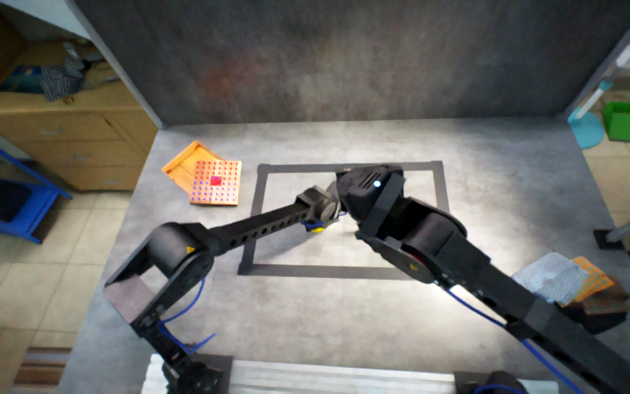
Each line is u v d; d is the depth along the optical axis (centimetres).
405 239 38.5
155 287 102.3
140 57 109.1
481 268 35.1
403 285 94.7
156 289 102.0
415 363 84.3
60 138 178.7
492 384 62.7
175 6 93.0
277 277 99.8
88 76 169.0
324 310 93.4
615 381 30.6
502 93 112.5
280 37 99.3
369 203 38.5
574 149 111.8
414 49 100.0
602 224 97.6
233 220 111.7
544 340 35.2
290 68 109.1
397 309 91.5
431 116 124.2
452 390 77.2
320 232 106.0
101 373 91.1
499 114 121.1
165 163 128.0
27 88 168.9
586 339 32.4
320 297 95.4
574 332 32.7
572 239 96.3
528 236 98.1
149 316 42.7
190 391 68.1
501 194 106.1
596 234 95.2
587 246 94.8
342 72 109.2
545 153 112.2
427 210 40.3
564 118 118.3
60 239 217.8
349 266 99.2
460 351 84.7
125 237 112.7
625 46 92.8
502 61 101.7
